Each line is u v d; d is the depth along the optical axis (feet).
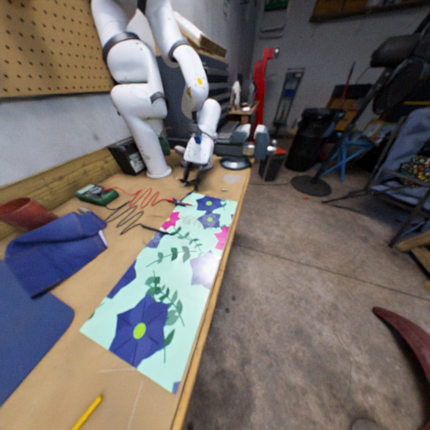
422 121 3.229
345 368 2.436
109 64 1.233
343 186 6.532
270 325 2.889
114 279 0.944
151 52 1.249
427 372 2.051
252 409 2.155
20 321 0.778
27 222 1.120
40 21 1.147
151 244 1.140
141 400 0.579
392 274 3.573
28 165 1.301
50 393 0.599
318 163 8.377
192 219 1.338
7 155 1.180
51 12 1.189
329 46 8.560
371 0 6.883
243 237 4.537
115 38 1.153
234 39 5.756
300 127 6.477
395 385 2.288
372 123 10.410
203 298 0.845
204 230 1.234
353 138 5.406
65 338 0.729
